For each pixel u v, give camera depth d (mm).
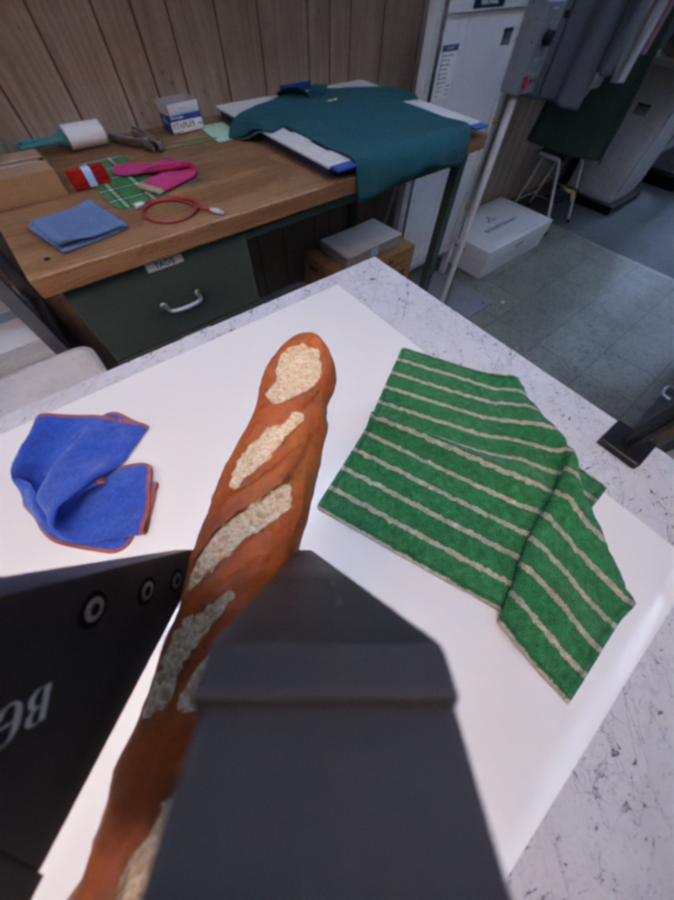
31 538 371
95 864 76
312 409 137
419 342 567
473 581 357
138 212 718
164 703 90
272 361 152
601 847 260
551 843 261
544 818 268
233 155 902
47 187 722
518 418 461
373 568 365
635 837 264
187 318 862
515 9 1231
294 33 1069
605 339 1907
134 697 299
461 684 312
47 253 624
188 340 552
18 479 381
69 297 662
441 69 1206
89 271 627
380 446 445
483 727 295
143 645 88
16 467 389
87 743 68
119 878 74
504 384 508
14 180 685
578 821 268
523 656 325
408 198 1498
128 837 77
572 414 493
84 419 454
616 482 434
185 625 98
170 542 373
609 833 265
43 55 796
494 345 569
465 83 1314
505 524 392
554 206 2804
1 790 50
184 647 96
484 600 347
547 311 2029
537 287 2162
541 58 975
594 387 1703
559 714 302
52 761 59
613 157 2561
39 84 821
